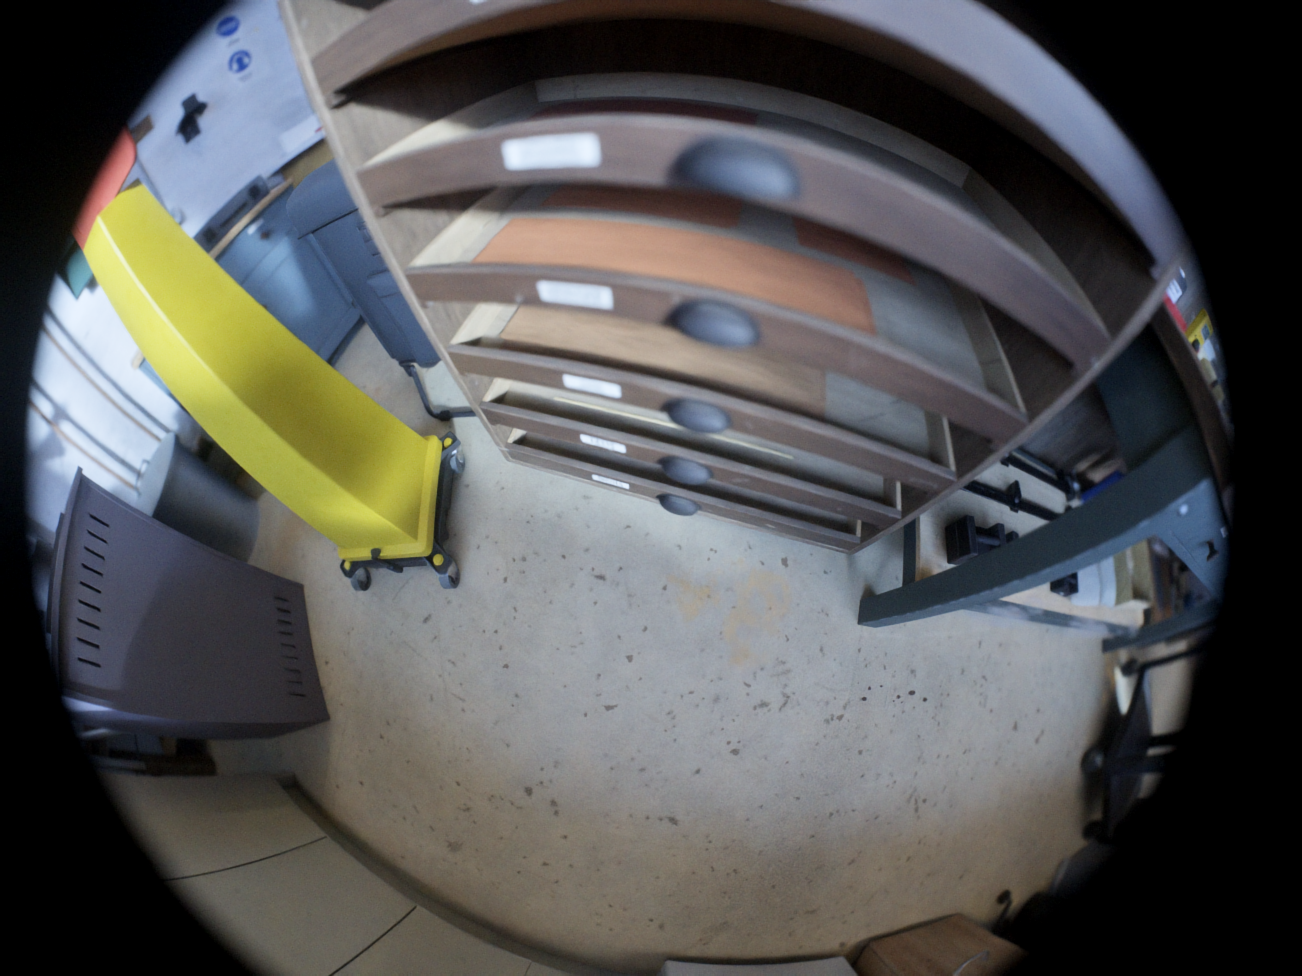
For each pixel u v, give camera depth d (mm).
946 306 409
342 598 844
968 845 401
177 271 163
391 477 695
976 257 171
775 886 496
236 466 1057
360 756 650
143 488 432
